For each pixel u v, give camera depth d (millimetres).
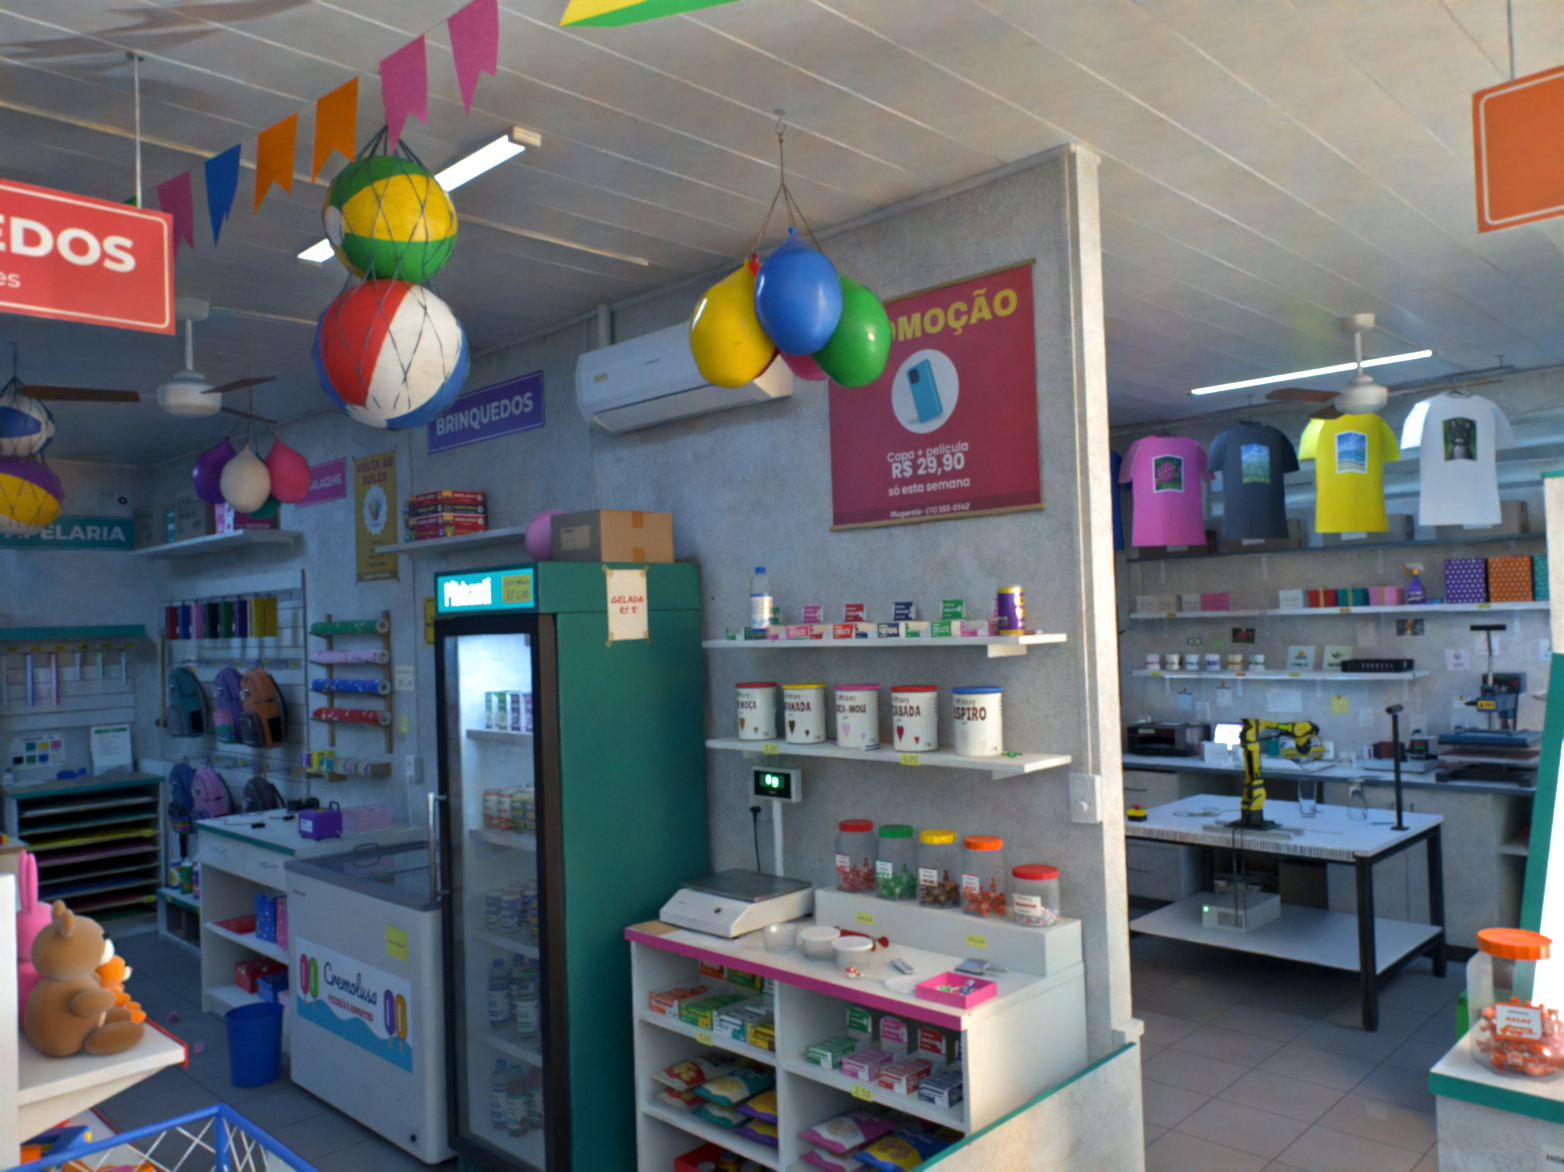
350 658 5451
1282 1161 3646
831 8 2175
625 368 3770
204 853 5420
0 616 6974
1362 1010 4728
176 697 6687
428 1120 3740
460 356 2313
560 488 4382
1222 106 2654
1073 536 2844
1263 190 3204
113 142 2646
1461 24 2310
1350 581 6557
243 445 6542
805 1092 2937
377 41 2233
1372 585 6476
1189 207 3321
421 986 3756
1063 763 2838
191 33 2181
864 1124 2863
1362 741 6519
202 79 2362
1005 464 2977
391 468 5317
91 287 2181
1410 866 5694
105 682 7345
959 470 3079
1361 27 2309
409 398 2254
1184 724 7084
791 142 2774
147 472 7586
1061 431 2876
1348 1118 3933
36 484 4280
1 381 5011
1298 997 5149
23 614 7059
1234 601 7024
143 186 2909
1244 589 6981
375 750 5451
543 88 2452
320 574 5853
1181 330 4807
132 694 7452
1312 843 4860
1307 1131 3847
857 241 3338
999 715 2899
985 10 2195
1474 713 6128
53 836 6883
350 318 2205
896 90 2517
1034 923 2779
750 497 3657
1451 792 5565
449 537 4453
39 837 6868
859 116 2642
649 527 3629
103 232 2199
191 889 6630
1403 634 6366
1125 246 3661
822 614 3406
